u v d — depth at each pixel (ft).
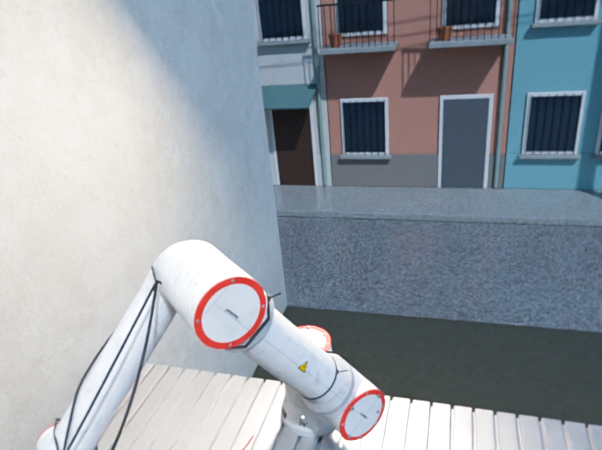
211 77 6.649
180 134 5.931
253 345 2.592
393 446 3.644
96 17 4.462
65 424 2.811
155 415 4.121
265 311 2.596
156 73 5.403
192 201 6.269
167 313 2.847
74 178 4.269
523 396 7.577
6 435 3.688
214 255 2.601
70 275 4.263
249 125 7.974
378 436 3.735
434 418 3.839
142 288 2.859
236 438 3.868
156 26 5.372
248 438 3.825
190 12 6.057
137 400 4.294
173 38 5.708
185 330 6.212
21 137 3.724
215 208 6.901
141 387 4.434
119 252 4.896
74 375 4.352
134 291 5.156
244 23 7.641
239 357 7.911
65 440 2.723
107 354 2.821
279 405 4.099
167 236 5.732
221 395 4.313
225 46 7.027
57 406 4.171
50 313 4.061
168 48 5.615
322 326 9.557
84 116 4.360
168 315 2.858
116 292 4.872
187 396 4.284
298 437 3.817
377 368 8.399
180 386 4.401
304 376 2.926
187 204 6.150
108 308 4.764
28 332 3.851
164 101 5.574
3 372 3.643
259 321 2.539
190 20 6.064
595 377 7.790
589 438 3.603
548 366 8.090
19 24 3.672
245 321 2.489
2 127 3.562
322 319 9.755
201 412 4.106
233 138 7.398
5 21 3.556
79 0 4.252
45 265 3.992
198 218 6.437
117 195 4.835
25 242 3.793
